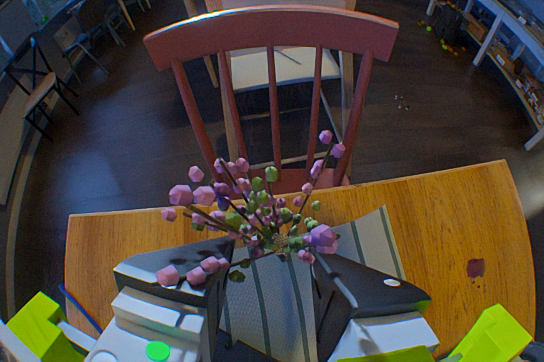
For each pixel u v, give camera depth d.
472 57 1.560
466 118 1.208
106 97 1.501
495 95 1.322
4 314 0.541
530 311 0.148
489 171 0.266
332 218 0.259
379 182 0.275
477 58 1.430
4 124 0.880
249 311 0.219
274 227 0.125
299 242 0.062
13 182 1.055
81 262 0.242
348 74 0.604
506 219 0.229
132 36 1.962
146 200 1.084
